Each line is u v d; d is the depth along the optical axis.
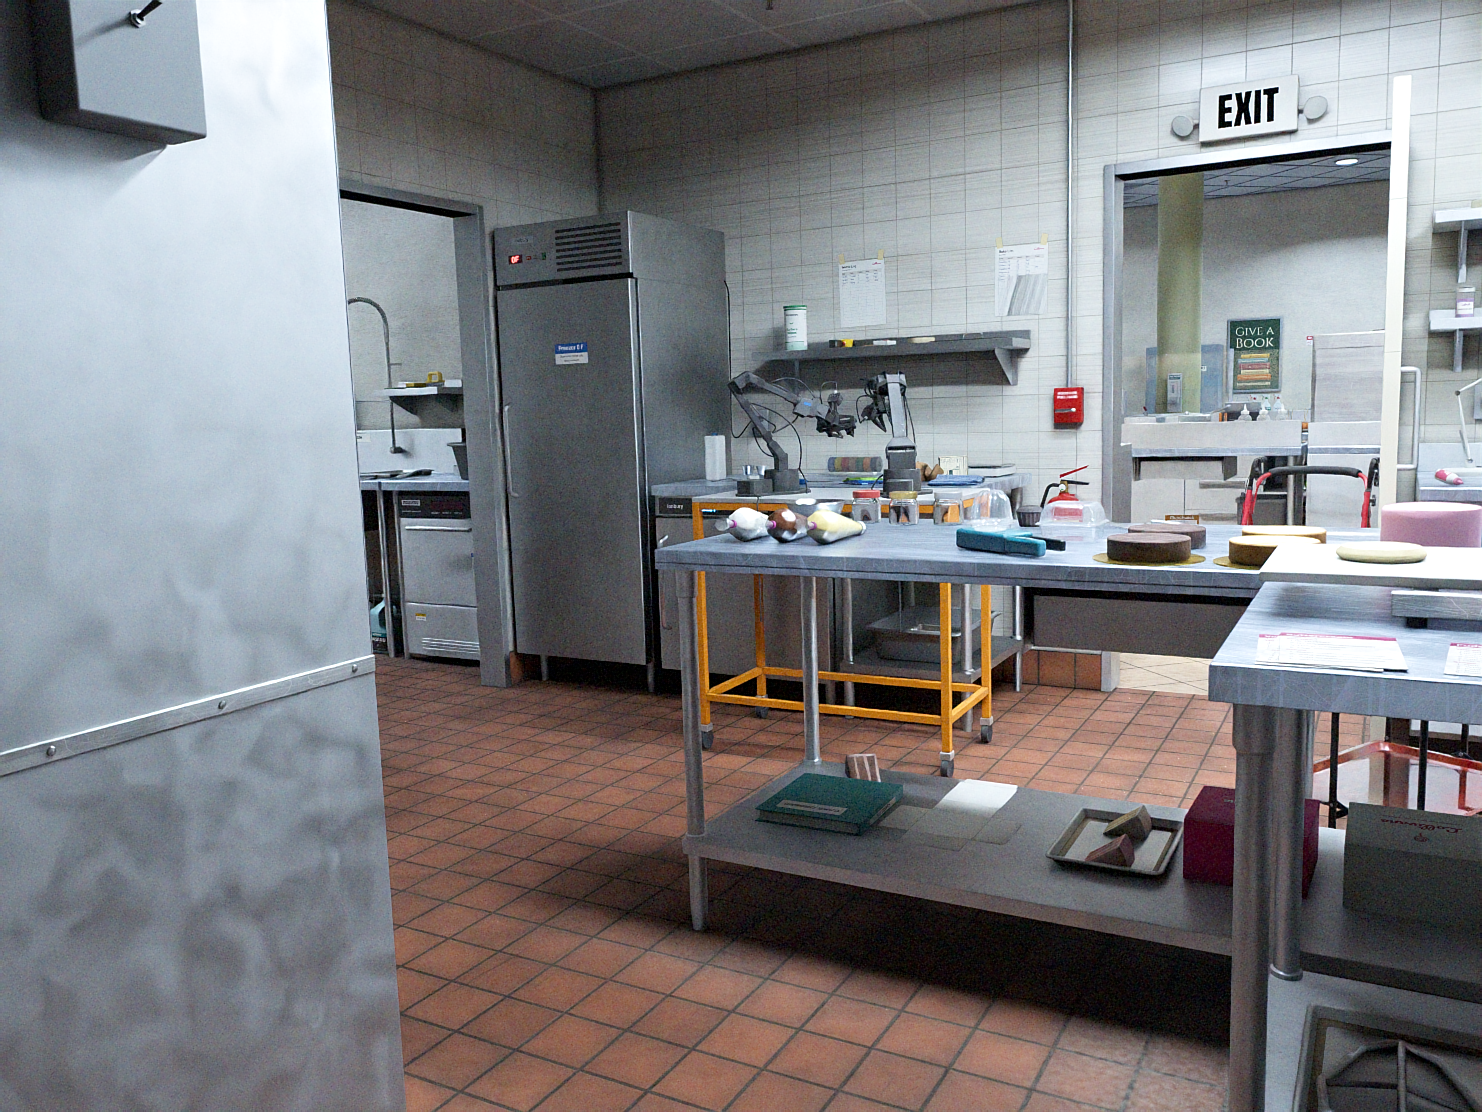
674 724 4.487
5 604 1.093
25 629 1.110
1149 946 2.562
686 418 5.088
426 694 5.103
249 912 1.338
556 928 2.749
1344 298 14.630
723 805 3.558
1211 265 15.331
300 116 1.366
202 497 1.270
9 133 1.082
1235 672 1.320
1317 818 2.414
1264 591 1.792
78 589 1.153
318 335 1.399
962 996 2.374
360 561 1.468
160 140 1.197
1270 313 15.060
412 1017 2.363
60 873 1.145
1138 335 15.885
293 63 1.355
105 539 1.176
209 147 1.264
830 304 5.163
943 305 4.912
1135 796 3.518
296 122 1.362
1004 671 4.972
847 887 2.927
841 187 5.069
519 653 5.262
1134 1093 2.027
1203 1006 2.305
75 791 1.155
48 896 1.135
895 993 2.395
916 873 2.454
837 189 5.079
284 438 1.361
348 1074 1.475
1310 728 2.590
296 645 1.386
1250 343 15.208
